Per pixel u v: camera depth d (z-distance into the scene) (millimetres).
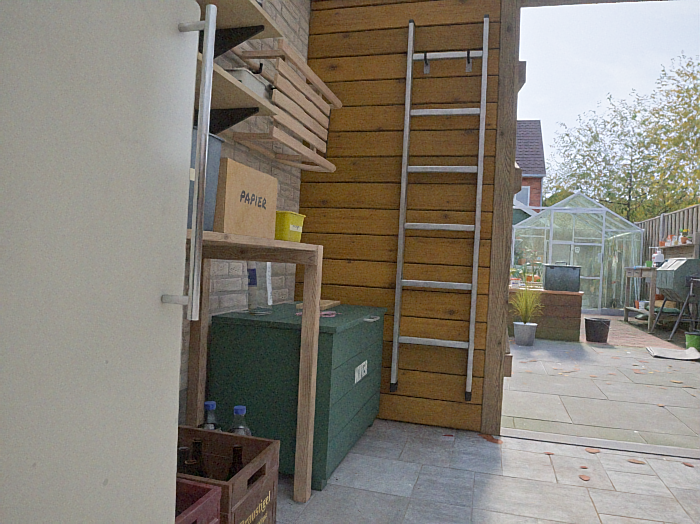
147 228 510
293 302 2400
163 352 546
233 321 1709
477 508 1579
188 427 1447
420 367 2389
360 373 1993
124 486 491
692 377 3773
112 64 448
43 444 395
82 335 432
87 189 430
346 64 2510
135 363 502
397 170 2432
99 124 438
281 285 2421
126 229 480
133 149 483
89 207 433
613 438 2303
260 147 2077
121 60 459
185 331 1664
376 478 1772
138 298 502
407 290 2414
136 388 505
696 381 3631
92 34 423
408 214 2415
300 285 2560
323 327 1621
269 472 1322
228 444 1412
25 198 370
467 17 2349
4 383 360
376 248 2456
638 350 5038
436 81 2385
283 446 1662
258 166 2120
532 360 4209
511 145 2288
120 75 459
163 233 536
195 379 1672
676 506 1621
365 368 2072
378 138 2460
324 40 2544
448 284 2303
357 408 1978
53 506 406
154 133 512
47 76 382
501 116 2299
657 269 6434
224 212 1100
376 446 2086
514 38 2286
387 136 2448
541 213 10122
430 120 2391
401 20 2436
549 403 2882
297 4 2420
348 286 2495
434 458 1984
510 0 2292
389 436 2215
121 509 488
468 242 2336
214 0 1440
